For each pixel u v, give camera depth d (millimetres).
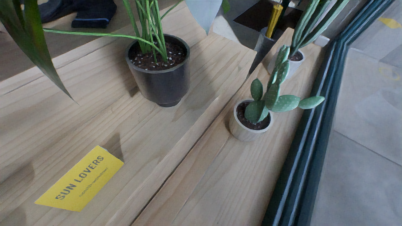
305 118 559
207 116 453
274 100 307
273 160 497
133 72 272
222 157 490
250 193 437
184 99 413
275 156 505
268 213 397
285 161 495
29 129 266
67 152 312
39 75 238
